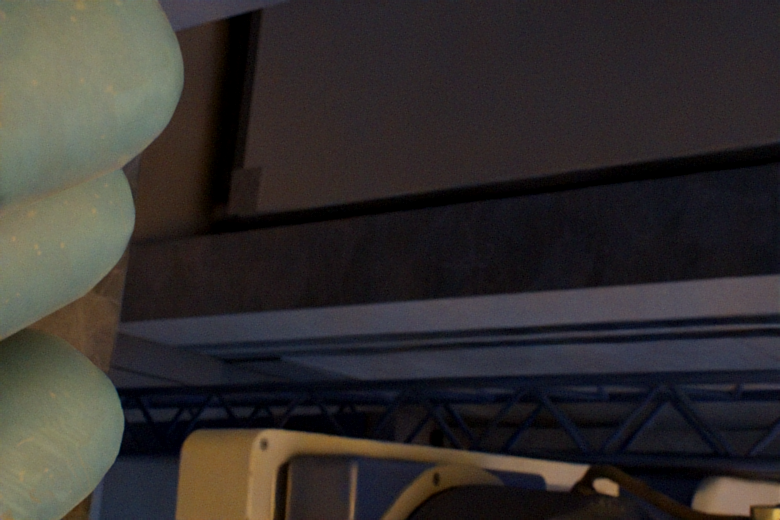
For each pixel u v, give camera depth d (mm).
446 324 1536
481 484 613
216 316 1619
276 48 1796
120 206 93
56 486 96
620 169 1426
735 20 1367
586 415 2162
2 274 86
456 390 2031
